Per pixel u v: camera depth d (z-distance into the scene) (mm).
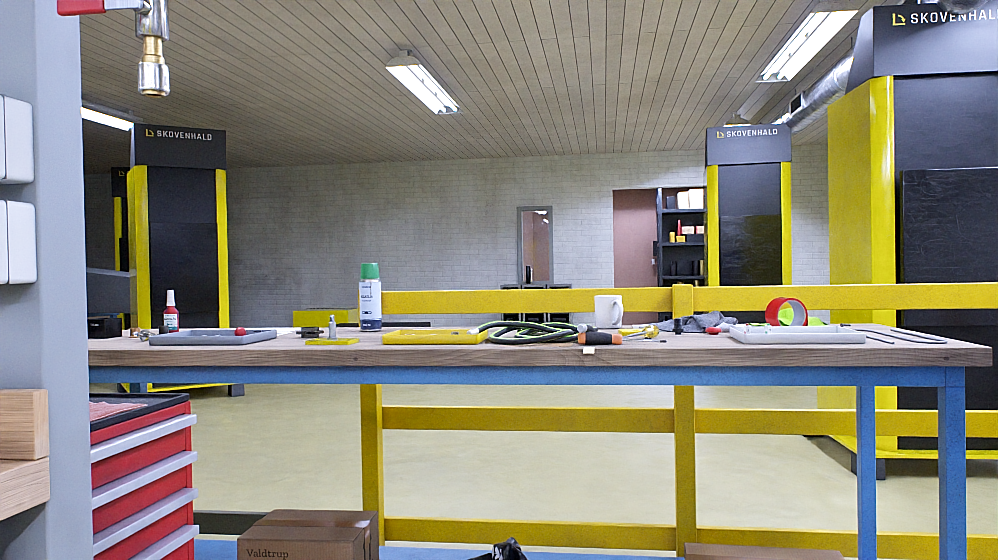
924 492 3363
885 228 3589
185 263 6119
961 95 3576
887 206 3583
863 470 2097
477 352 1664
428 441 4550
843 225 4023
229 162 10202
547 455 4155
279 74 5744
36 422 638
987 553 2275
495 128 8103
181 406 1379
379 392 2519
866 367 1591
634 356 1613
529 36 4920
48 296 667
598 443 4416
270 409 5722
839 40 5136
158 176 6110
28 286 661
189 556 1397
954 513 1570
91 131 7853
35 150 658
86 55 5159
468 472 3836
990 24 3519
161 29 665
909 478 3584
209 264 6219
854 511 3123
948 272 3492
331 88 6210
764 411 2364
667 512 3154
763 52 5392
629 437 4557
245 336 1855
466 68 5672
